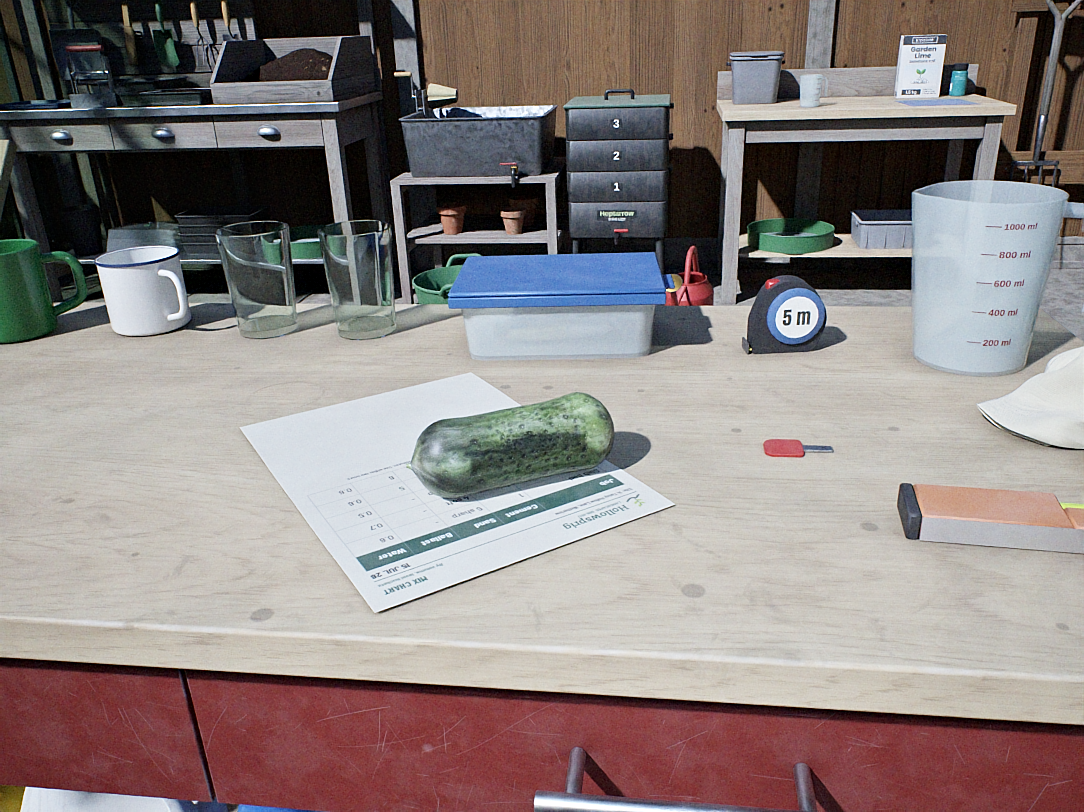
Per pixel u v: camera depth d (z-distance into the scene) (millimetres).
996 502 541
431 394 772
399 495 610
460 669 471
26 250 929
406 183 3730
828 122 3518
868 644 452
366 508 595
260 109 3643
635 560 529
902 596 488
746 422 702
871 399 735
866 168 4124
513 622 478
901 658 441
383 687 522
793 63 3986
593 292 806
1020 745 481
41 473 662
